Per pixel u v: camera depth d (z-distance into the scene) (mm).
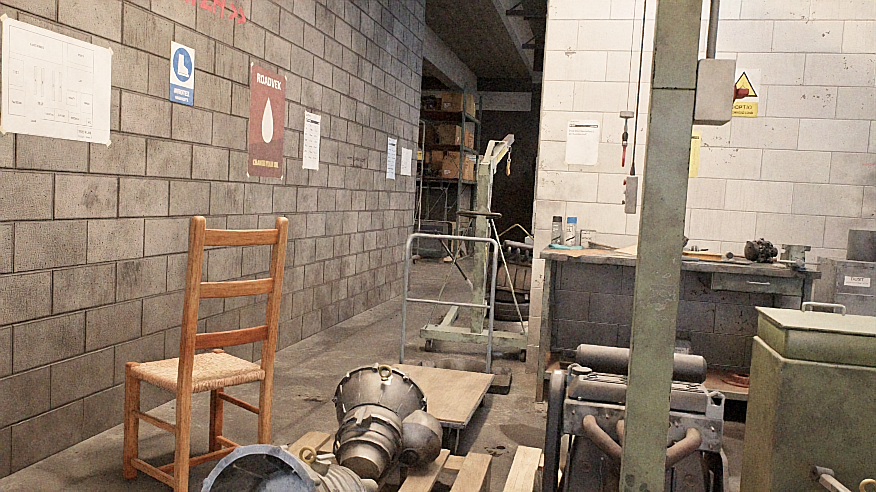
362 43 6388
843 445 2324
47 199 2866
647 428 1558
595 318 4750
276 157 4853
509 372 4743
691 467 1914
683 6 1493
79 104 2999
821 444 2338
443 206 15752
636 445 1565
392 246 7805
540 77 15124
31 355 2841
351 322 6378
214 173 4093
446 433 3552
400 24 7501
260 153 4621
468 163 13155
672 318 1533
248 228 4540
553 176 4759
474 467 2751
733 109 4481
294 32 4997
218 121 4096
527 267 7046
